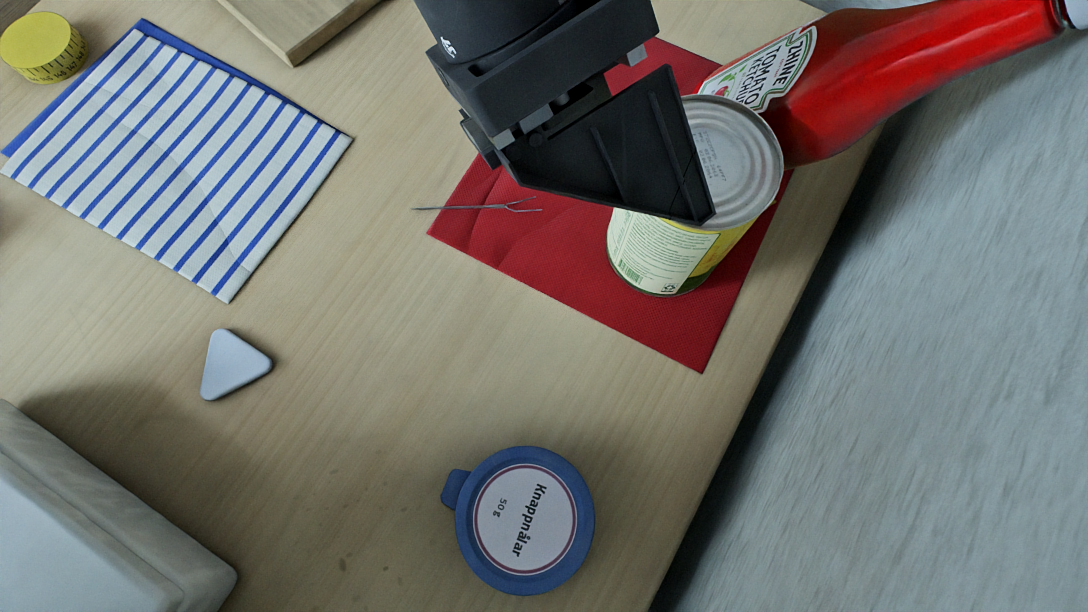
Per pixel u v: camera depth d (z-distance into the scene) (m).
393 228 0.369
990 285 0.197
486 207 0.371
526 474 0.294
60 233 0.368
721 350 0.344
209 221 0.369
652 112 0.218
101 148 0.386
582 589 0.304
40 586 0.239
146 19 0.421
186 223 0.368
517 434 0.329
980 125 0.281
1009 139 0.244
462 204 0.373
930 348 0.212
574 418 0.331
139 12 0.423
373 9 0.424
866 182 0.424
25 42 0.394
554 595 0.303
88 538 0.246
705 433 0.329
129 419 0.331
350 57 0.410
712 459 0.324
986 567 0.135
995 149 0.251
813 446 0.261
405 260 0.362
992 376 0.170
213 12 0.423
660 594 0.353
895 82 0.252
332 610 0.301
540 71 0.188
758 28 0.418
